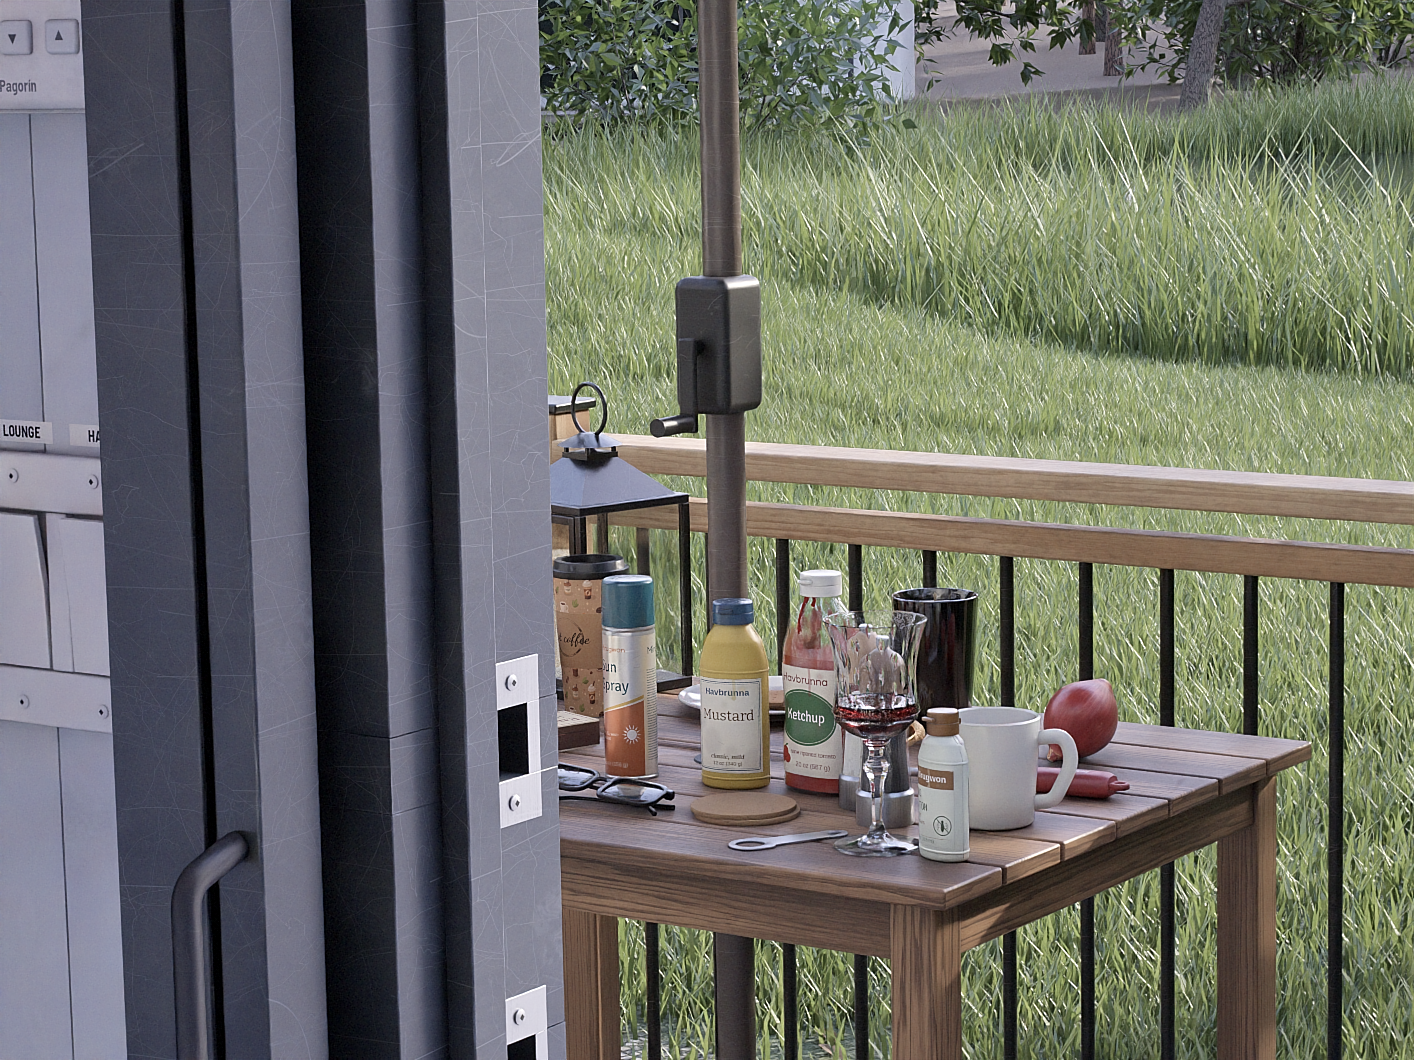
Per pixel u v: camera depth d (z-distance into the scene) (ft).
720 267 11.112
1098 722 11.189
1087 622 12.584
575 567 12.028
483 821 4.676
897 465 12.799
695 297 11.073
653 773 11.127
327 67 4.495
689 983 18.101
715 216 11.092
